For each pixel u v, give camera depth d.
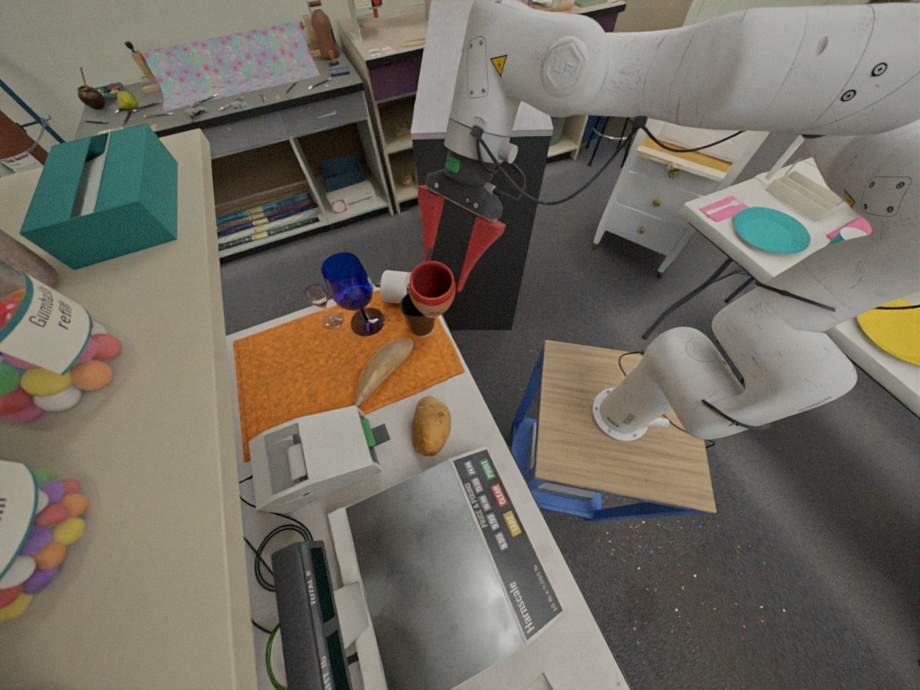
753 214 1.139
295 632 0.319
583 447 0.726
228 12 1.623
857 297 0.347
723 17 0.282
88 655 0.189
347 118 1.711
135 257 0.352
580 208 2.296
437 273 0.526
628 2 2.177
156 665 0.186
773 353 0.393
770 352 0.396
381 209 2.304
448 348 0.778
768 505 1.349
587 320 1.831
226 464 0.248
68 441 0.253
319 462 0.550
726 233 1.110
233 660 0.187
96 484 0.237
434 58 1.158
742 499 1.363
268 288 2.030
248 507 0.628
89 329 0.252
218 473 0.238
